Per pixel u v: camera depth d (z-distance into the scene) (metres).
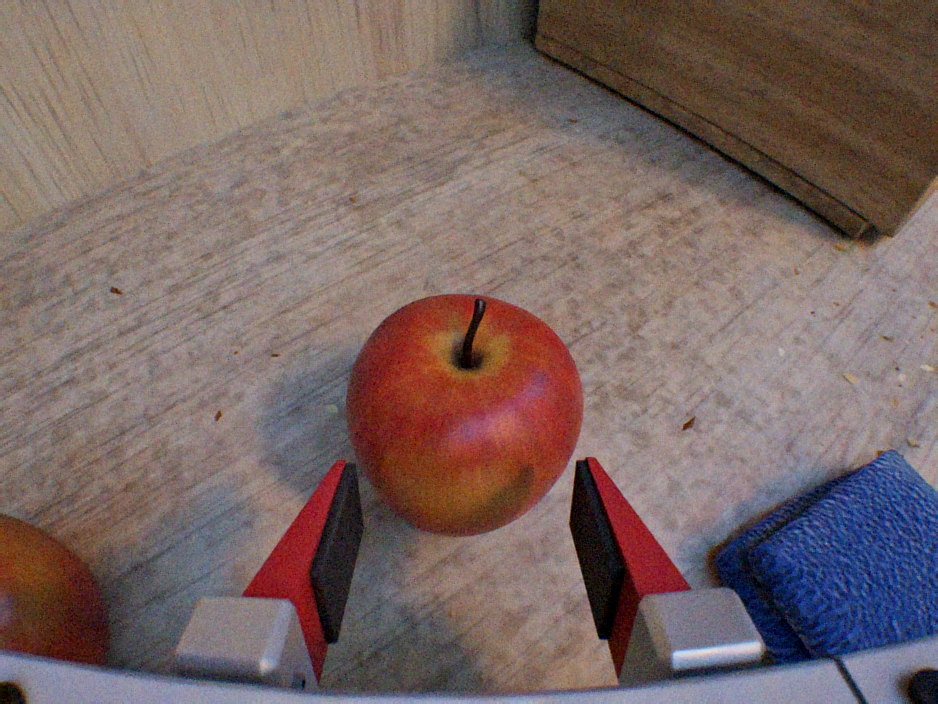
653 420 0.180
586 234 0.239
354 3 0.288
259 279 0.220
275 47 0.278
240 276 0.221
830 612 0.115
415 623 0.140
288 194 0.256
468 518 0.117
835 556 0.124
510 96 0.319
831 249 0.237
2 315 0.208
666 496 0.163
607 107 0.313
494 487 0.112
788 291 0.219
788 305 0.214
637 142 0.289
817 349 0.200
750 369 0.194
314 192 0.257
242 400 0.184
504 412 0.112
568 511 0.161
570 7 0.309
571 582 0.147
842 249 0.238
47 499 0.158
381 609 0.143
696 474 0.168
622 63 0.301
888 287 0.223
